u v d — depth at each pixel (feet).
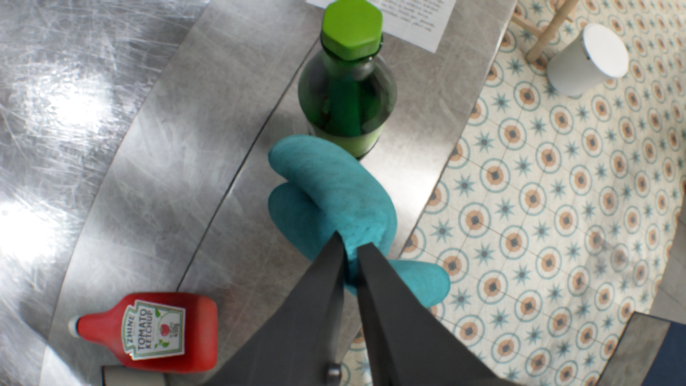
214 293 1.126
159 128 1.177
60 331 1.094
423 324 0.200
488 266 4.071
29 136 1.170
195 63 1.202
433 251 4.082
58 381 1.068
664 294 4.037
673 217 4.160
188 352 0.874
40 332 1.089
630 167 4.222
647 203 4.175
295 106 1.189
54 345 1.086
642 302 4.027
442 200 4.141
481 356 3.960
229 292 1.127
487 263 4.075
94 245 1.133
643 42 4.454
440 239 4.097
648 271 4.074
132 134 1.174
